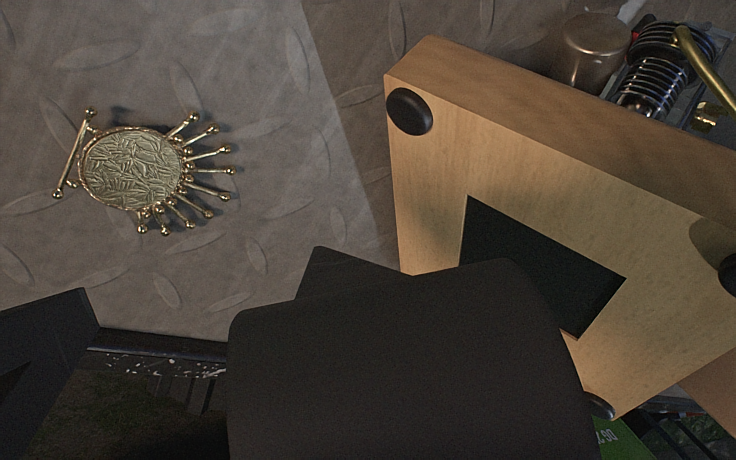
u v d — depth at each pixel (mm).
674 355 168
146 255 220
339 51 201
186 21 172
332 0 188
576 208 146
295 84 202
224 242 233
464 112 147
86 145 176
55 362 94
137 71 175
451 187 181
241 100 196
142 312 237
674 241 131
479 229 192
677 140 133
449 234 208
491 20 223
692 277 136
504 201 166
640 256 143
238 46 184
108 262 214
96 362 228
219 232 229
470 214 188
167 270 229
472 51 160
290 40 191
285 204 235
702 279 134
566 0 233
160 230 211
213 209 220
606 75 224
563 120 140
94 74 170
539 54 246
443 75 155
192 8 170
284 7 183
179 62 179
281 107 205
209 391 1097
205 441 1940
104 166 182
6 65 158
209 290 246
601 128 137
